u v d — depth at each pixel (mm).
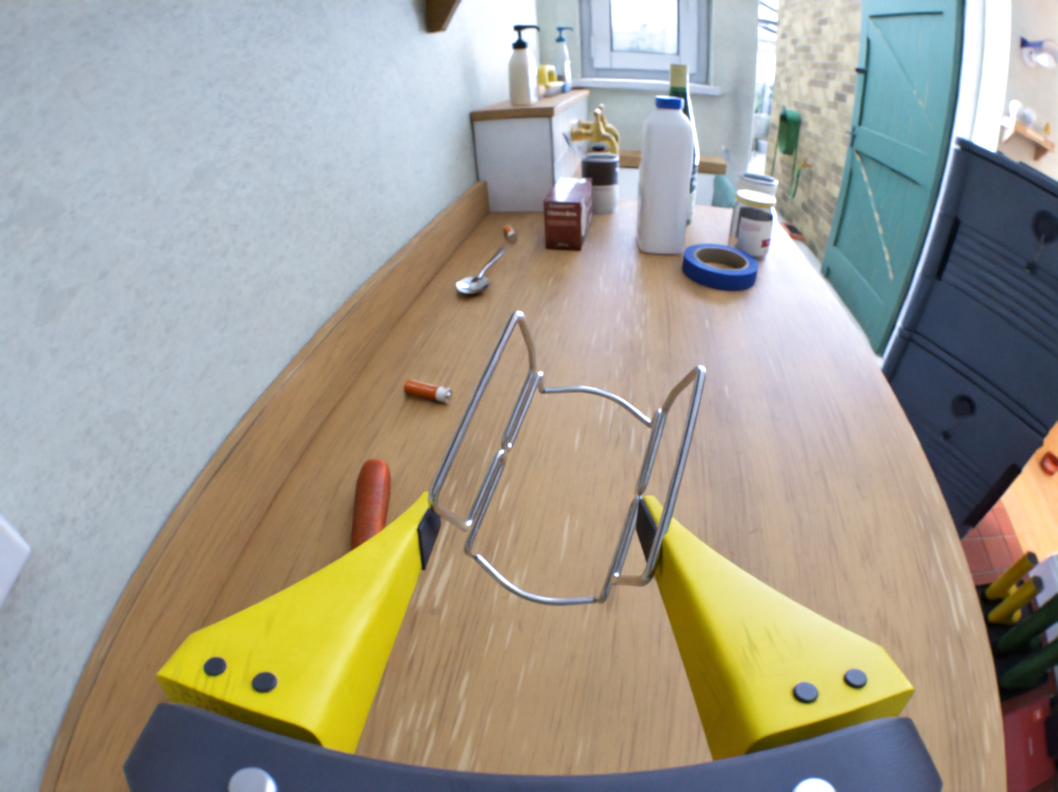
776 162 3589
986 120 885
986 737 129
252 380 330
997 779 101
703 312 523
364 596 79
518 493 338
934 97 1123
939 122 1127
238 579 279
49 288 141
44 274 136
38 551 134
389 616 85
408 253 545
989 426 698
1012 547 989
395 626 88
